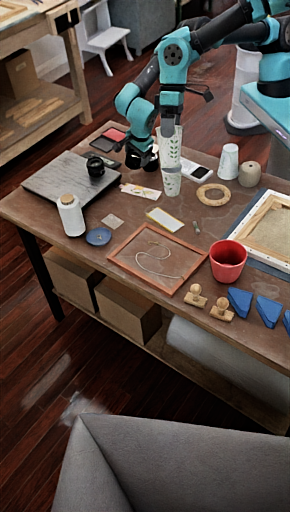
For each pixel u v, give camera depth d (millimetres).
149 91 3646
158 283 1245
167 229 1419
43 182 1590
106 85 3777
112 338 2039
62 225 1477
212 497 977
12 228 2623
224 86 3596
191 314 1187
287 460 966
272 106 1756
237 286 1241
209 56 3989
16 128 2981
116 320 1737
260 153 2938
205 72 3788
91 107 3543
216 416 1757
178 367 1644
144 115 1352
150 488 997
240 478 970
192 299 1201
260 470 968
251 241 1325
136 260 1318
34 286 2297
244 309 1147
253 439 988
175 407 1794
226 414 1760
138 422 1032
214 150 3007
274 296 1208
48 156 3116
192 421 1751
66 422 1789
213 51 4051
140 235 1394
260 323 1152
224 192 1521
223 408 1777
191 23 1450
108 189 1592
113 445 1019
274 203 1440
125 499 1026
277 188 1518
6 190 2881
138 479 1002
